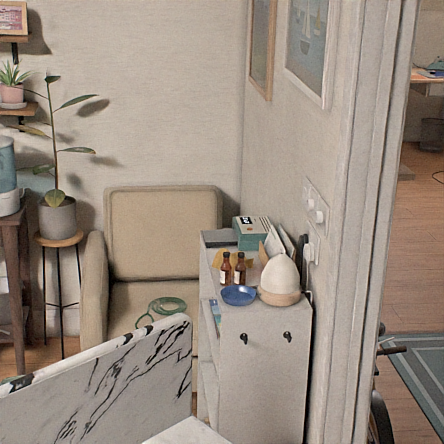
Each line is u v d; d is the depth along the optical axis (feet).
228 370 7.175
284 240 7.804
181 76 11.045
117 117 11.145
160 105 11.165
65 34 10.610
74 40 10.655
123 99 11.057
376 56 5.698
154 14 10.668
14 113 10.312
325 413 6.940
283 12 8.398
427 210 18.620
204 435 5.569
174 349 5.419
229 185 11.795
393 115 5.895
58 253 10.956
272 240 7.920
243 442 7.519
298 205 7.842
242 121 11.430
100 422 5.105
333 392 6.829
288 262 7.012
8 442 4.600
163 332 5.283
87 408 4.980
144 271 10.970
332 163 6.515
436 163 22.555
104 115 11.108
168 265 10.998
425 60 24.022
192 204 10.864
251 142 10.706
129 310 10.260
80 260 11.933
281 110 8.600
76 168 11.355
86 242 11.830
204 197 10.910
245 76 11.113
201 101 11.226
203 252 8.906
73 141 11.193
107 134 11.222
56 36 10.604
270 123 9.269
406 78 5.796
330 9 6.218
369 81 5.764
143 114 11.181
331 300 6.492
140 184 11.588
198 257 11.059
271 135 9.221
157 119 11.238
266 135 9.550
